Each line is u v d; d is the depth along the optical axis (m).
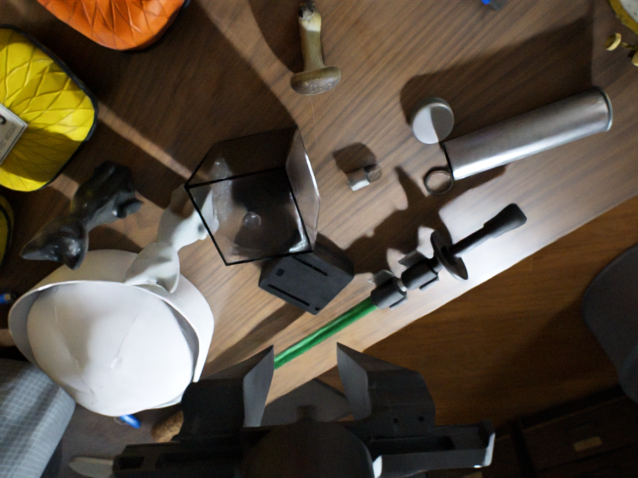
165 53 0.292
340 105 0.308
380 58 0.285
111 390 0.381
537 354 1.635
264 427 0.171
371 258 0.403
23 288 0.464
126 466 0.172
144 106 0.318
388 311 0.451
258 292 0.444
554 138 0.280
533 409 1.896
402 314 0.453
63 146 0.304
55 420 0.510
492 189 0.346
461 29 0.271
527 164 0.329
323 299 0.405
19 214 0.395
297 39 0.281
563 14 0.262
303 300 0.407
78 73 0.305
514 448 1.856
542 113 0.280
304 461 0.139
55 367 0.382
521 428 1.894
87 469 0.774
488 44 0.276
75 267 0.281
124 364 0.370
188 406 0.179
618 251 1.284
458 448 0.173
